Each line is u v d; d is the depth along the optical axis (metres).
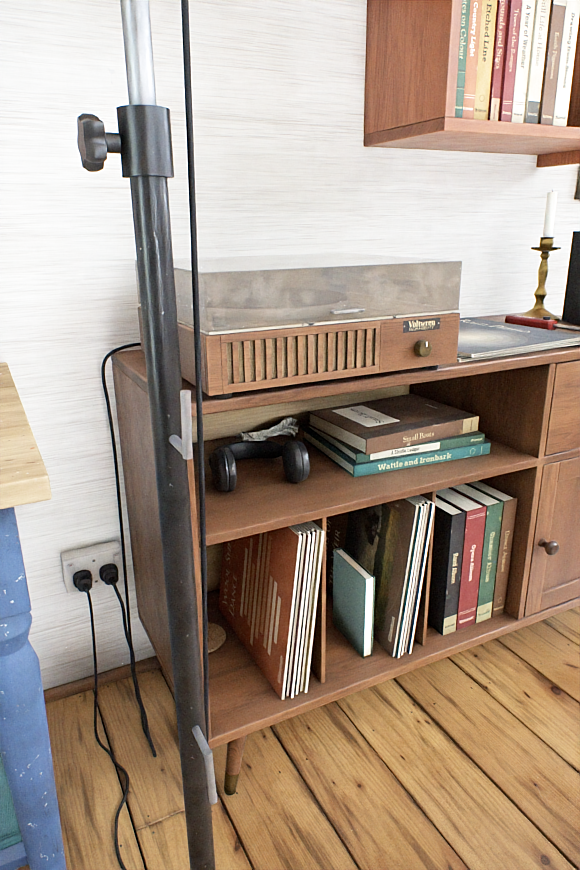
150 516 1.086
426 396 1.470
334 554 1.255
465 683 1.380
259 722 1.058
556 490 1.261
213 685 1.139
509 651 1.481
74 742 1.235
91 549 1.282
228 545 1.299
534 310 1.495
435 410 1.263
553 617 1.606
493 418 1.285
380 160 1.349
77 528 1.277
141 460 1.080
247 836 1.041
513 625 1.305
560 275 1.690
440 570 1.241
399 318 0.928
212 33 1.127
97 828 1.058
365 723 1.273
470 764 1.175
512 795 1.110
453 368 1.029
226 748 1.217
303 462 1.056
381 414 1.241
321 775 1.155
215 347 0.809
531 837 1.034
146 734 1.173
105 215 1.132
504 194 1.526
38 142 1.053
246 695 1.114
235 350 0.823
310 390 0.916
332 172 1.307
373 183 1.357
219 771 1.166
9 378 0.984
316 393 0.922
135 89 0.433
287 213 1.288
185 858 1.006
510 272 1.607
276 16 1.168
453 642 1.248
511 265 1.602
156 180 0.450
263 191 1.252
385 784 1.135
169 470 0.521
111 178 1.119
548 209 1.427
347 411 1.263
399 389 1.513
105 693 1.363
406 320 0.934
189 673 0.588
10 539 0.629
